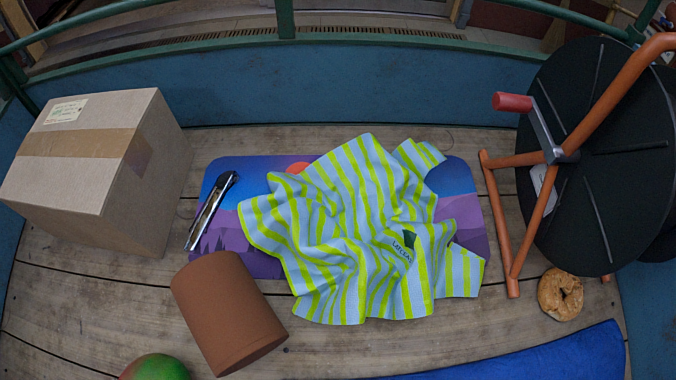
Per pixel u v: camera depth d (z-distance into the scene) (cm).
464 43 40.1
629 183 21.0
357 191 43.7
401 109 51.6
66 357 31.3
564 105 31.1
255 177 48.4
